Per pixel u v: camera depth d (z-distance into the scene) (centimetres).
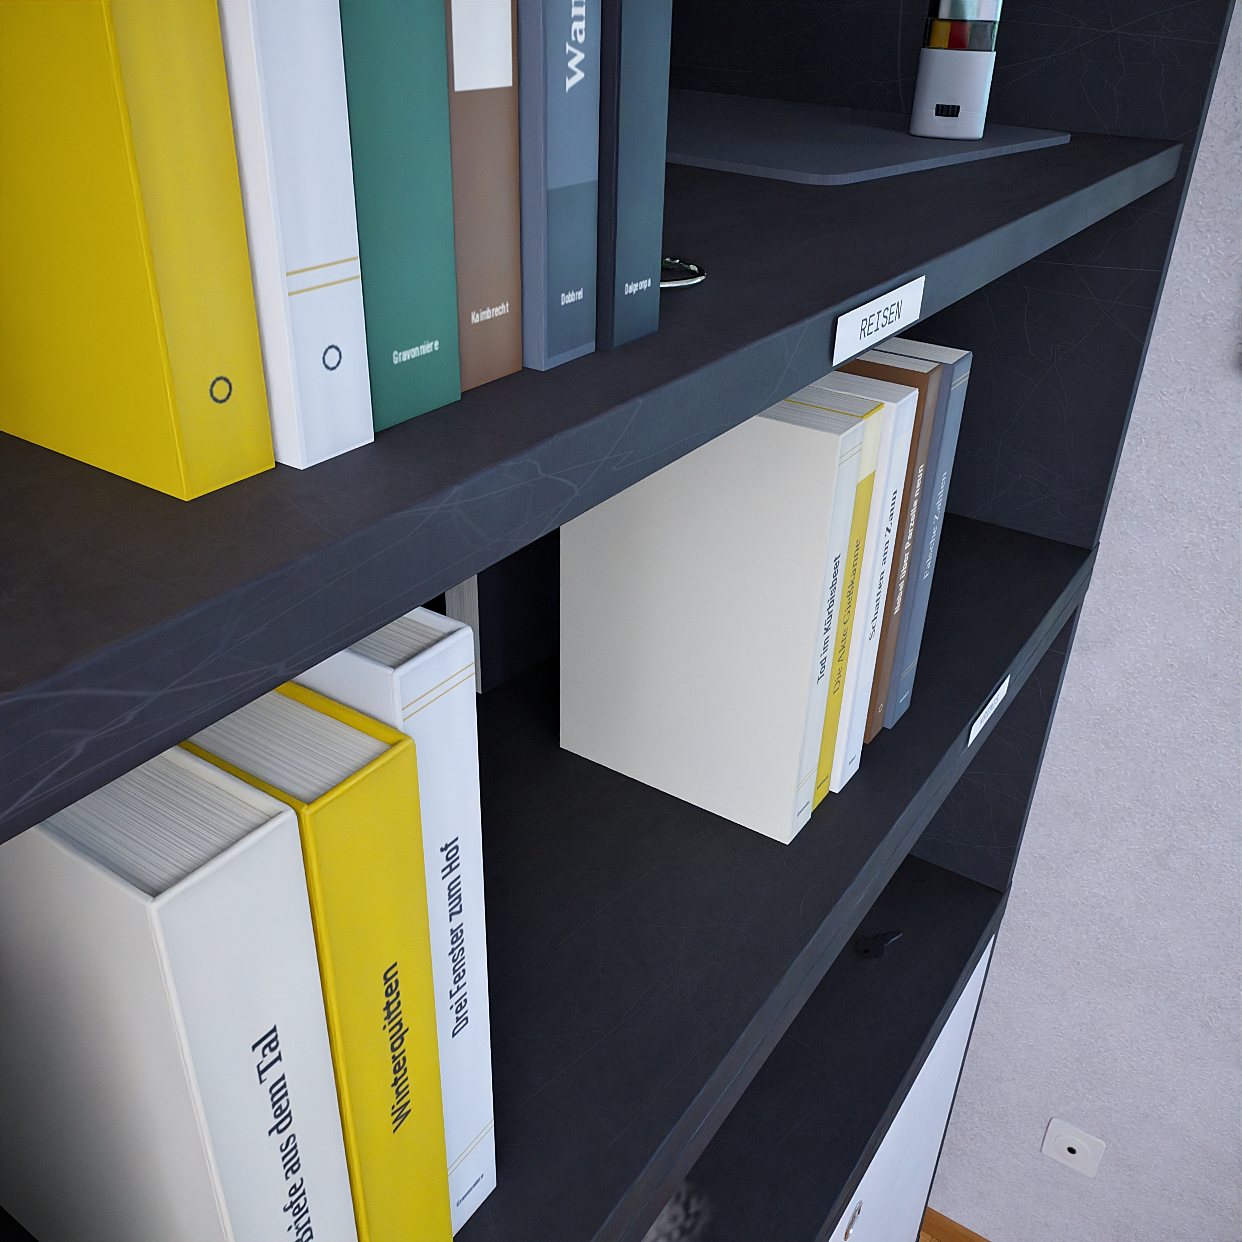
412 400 21.2
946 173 50.2
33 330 18.5
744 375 26.4
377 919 24.4
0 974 25.0
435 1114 29.1
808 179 46.4
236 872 20.4
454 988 29.3
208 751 23.6
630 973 42.6
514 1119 37.1
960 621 66.6
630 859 48.1
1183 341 119.2
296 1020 23.1
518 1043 39.7
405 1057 27.0
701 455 43.7
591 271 24.4
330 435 19.4
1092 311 69.5
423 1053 27.7
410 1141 28.4
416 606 18.9
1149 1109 160.1
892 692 56.0
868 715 55.0
